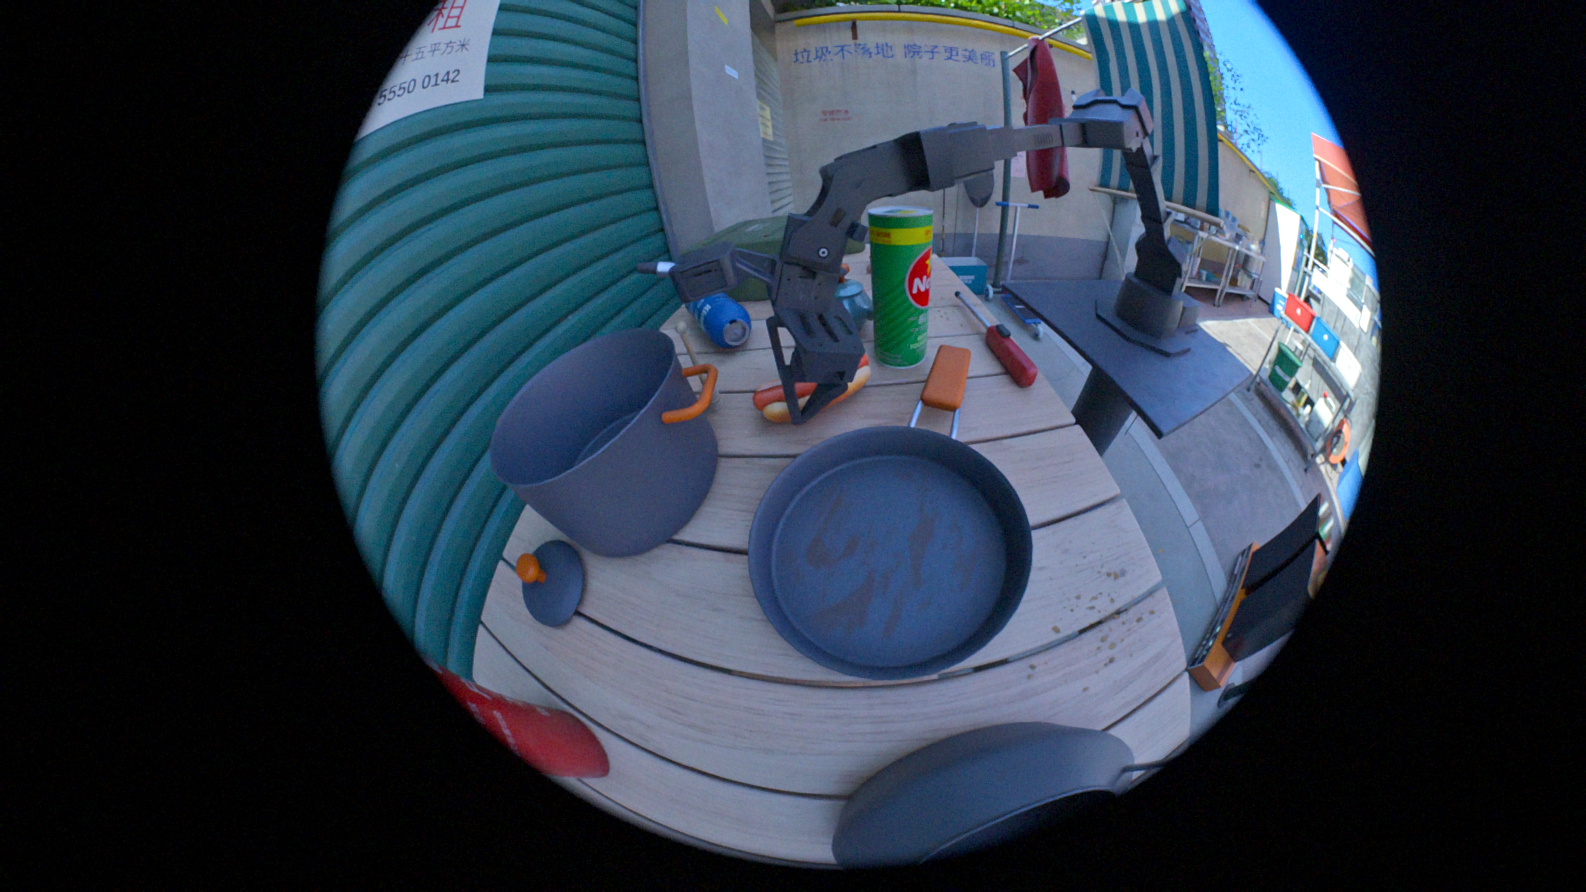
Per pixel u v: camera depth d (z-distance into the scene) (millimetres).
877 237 276
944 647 109
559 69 265
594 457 122
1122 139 160
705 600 141
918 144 174
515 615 68
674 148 706
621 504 140
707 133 750
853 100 1669
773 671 103
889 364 349
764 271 213
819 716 77
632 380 281
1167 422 212
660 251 816
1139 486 693
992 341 353
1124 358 319
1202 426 770
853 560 167
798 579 156
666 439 173
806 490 217
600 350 250
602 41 339
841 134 1810
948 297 508
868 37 1389
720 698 80
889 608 136
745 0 789
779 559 169
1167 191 580
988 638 90
